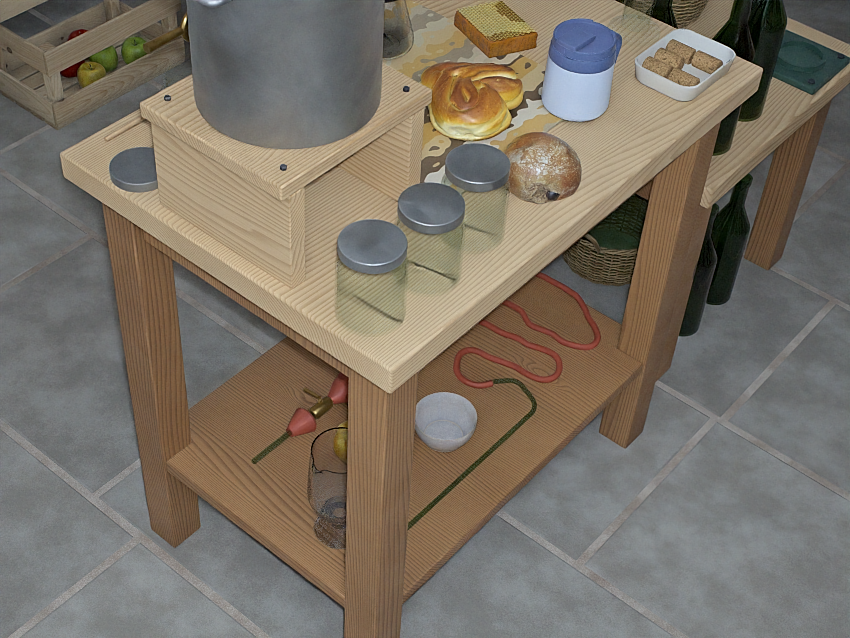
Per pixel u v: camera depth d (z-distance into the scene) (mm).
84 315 2577
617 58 1896
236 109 1427
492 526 2273
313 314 1499
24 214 2776
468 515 2011
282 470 2053
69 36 3133
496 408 2167
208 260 1576
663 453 2408
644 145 1755
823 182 2997
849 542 2289
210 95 1441
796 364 2586
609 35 1741
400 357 1459
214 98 1438
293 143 1445
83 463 2321
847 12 3518
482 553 2232
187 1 1407
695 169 1973
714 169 2186
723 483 2366
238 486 2027
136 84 3103
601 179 1699
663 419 2466
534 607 2162
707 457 2407
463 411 2123
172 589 2150
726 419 2476
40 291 2617
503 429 2136
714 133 1961
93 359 2497
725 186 2185
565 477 2357
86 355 2503
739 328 2648
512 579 2199
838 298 2726
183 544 2213
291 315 1518
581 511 2305
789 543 2281
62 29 3168
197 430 2101
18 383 2444
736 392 2525
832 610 2189
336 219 1616
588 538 2266
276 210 1459
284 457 2071
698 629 2150
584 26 1753
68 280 2643
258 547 2217
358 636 1919
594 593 2188
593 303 2677
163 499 2125
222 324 2581
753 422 2474
